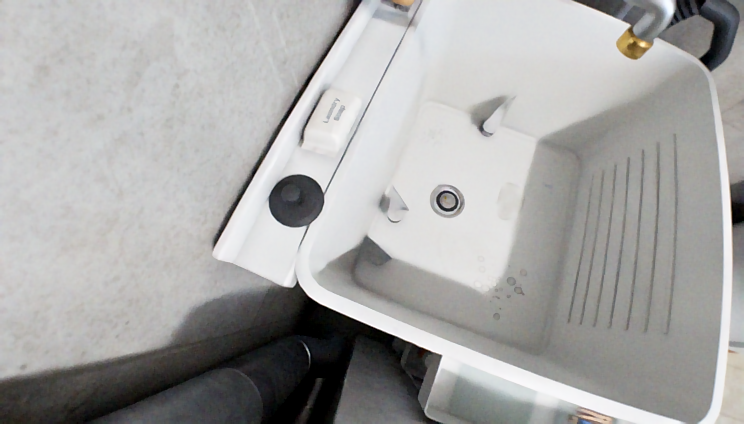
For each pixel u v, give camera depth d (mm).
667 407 262
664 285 340
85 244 147
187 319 276
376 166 439
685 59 374
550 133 636
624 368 349
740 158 672
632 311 375
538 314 547
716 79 541
